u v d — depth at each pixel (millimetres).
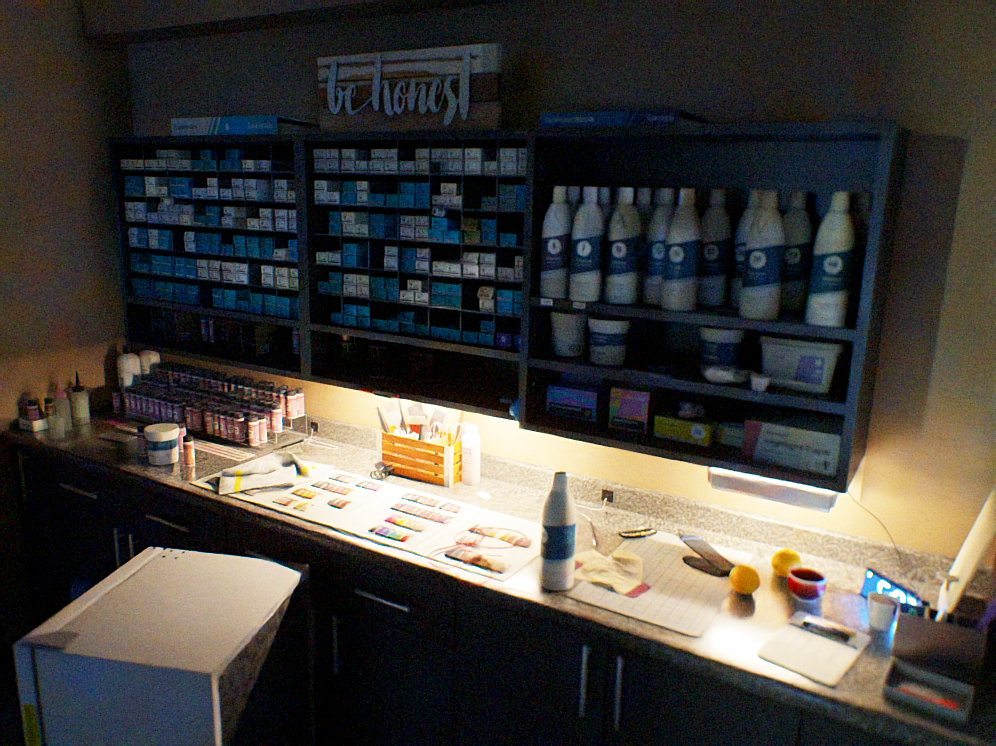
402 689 2061
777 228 1672
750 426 1798
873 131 1523
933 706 1412
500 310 2140
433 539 2053
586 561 1947
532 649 1816
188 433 2872
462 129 2076
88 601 1837
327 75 2272
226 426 2781
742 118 1930
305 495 2301
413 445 2458
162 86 2982
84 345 3067
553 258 1943
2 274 2773
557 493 1779
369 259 2423
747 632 1661
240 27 2642
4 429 2853
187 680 1594
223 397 2861
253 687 1766
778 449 1775
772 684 1498
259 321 2584
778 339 1747
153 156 2948
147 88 3027
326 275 2503
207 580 1944
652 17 1997
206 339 3004
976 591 1832
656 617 1706
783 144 1884
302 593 2005
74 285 3000
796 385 1754
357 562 2060
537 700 1836
